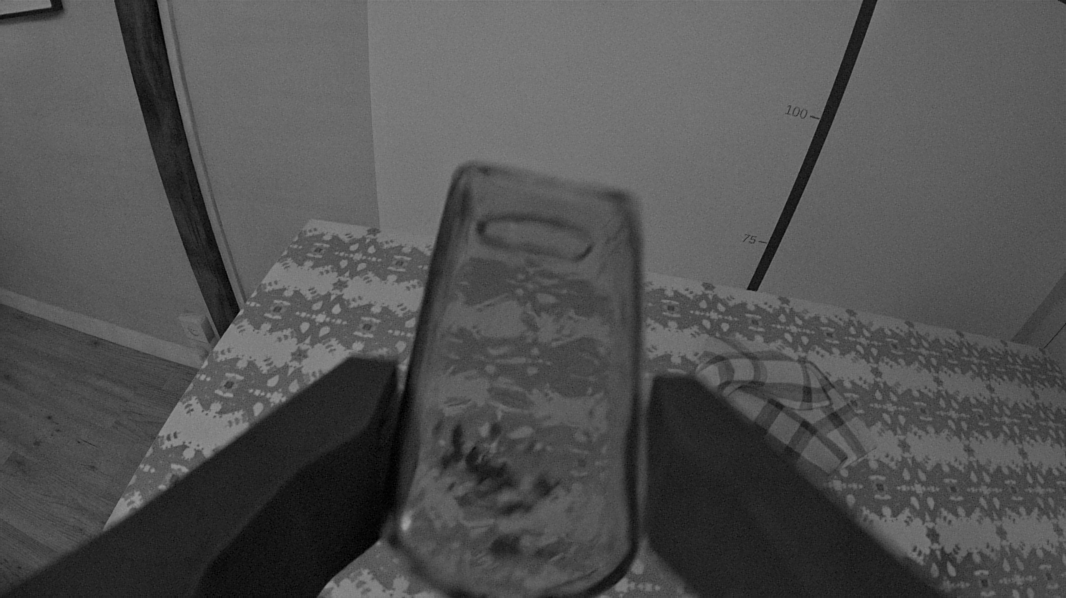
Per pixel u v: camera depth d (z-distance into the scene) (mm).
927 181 733
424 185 903
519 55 726
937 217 772
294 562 62
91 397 1248
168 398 1306
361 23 717
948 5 545
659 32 672
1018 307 858
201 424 466
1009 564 406
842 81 663
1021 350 701
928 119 665
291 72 782
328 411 74
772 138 748
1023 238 753
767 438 74
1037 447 536
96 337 1418
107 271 1219
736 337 653
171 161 888
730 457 70
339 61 763
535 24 691
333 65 769
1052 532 433
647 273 733
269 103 826
